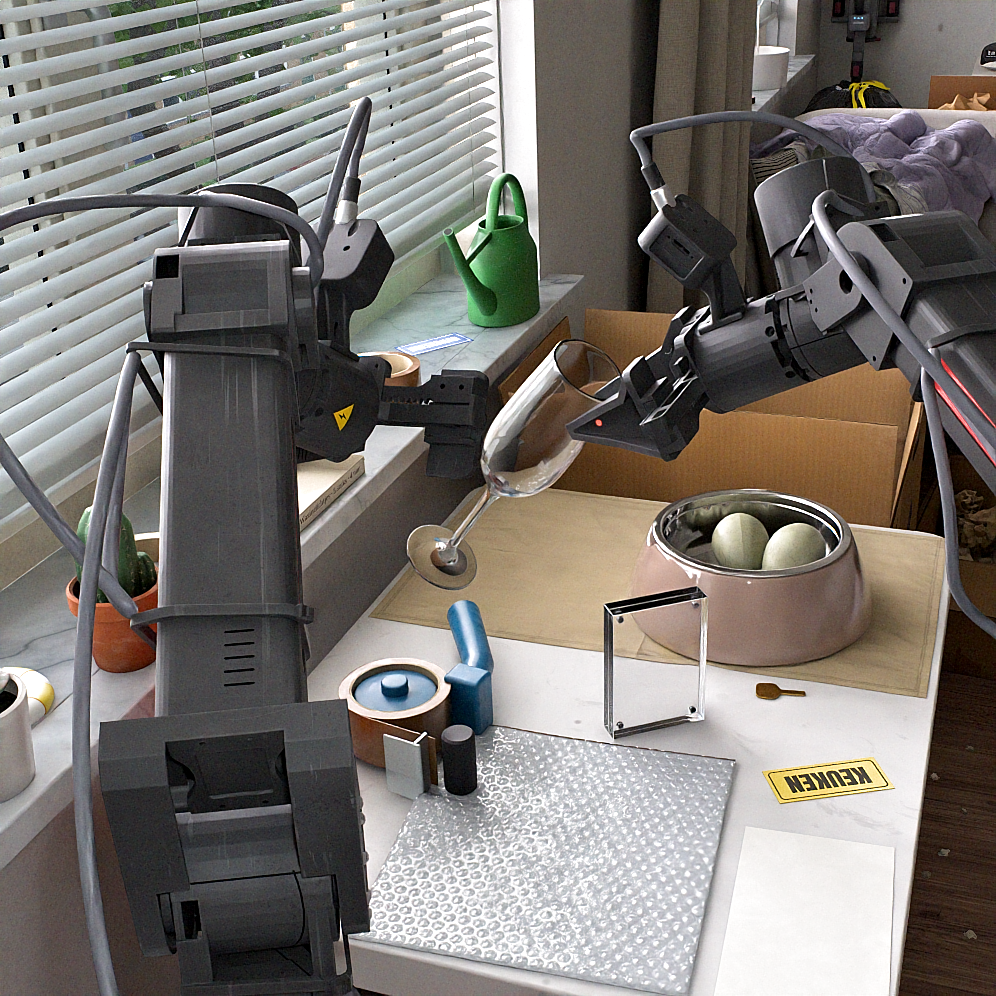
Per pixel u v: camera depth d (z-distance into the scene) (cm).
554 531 161.2
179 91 127.0
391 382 162.0
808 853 108.4
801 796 114.9
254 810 52.1
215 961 52.5
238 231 68.8
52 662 115.7
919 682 129.7
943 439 65.9
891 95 424.6
